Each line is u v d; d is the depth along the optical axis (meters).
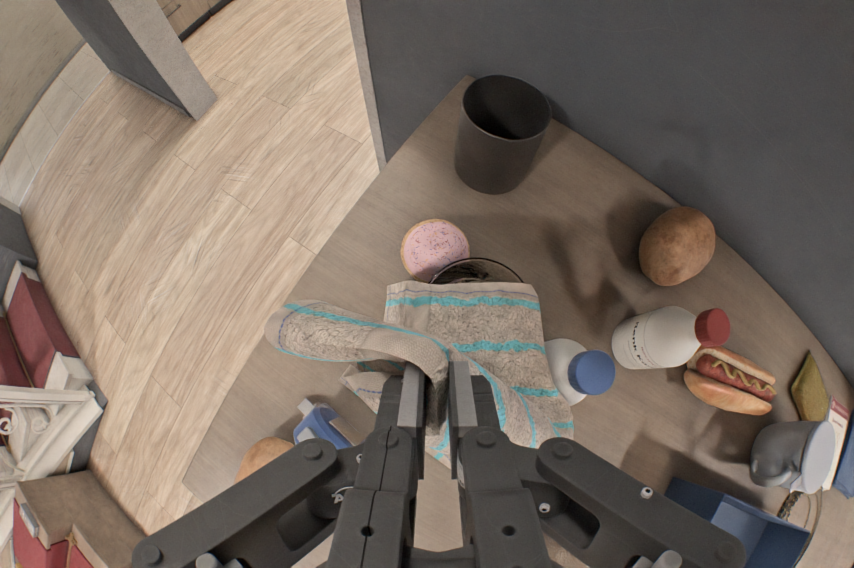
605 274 0.365
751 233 0.342
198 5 1.427
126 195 1.309
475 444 0.084
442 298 0.256
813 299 0.325
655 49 0.245
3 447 0.606
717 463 0.321
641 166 0.388
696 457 0.323
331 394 0.326
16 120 1.338
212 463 0.300
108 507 0.913
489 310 0.254
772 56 0.165
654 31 0.229
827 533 0.281
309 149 1.383
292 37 1.550
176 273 1.240
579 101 0.362
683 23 0.203
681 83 0.258
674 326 0.256
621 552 0.060
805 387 0.326
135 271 1.230
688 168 0.340
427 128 0.394
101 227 1.266
